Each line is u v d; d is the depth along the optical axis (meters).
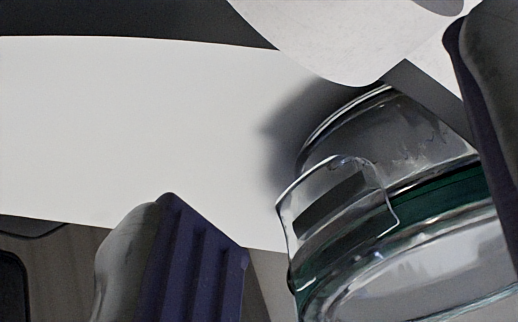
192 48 0.205
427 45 0.150
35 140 0.221
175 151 0.249
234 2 0.111
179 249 0.085
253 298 1.607
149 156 0.247
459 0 0.129
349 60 0.118
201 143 0.250
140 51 0.200
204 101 0.229
